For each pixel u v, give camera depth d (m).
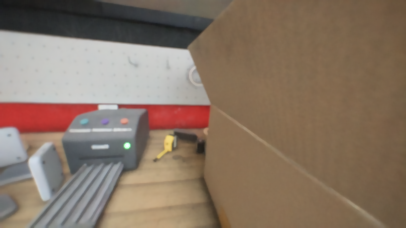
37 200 0.314
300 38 0.065
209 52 0.181
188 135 0.618
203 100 0.715
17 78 0.528
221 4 0.452
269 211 0.153
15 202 0.307
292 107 0.091
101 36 0.558
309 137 0.090
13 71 0.519
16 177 0.357
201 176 0.420
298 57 0.070
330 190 0.096
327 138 0.078
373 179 0.065
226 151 0.258
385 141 0.054
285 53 0.076
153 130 0.720
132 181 0.385
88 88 0.589
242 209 0.206
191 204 0.329
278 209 0.140
